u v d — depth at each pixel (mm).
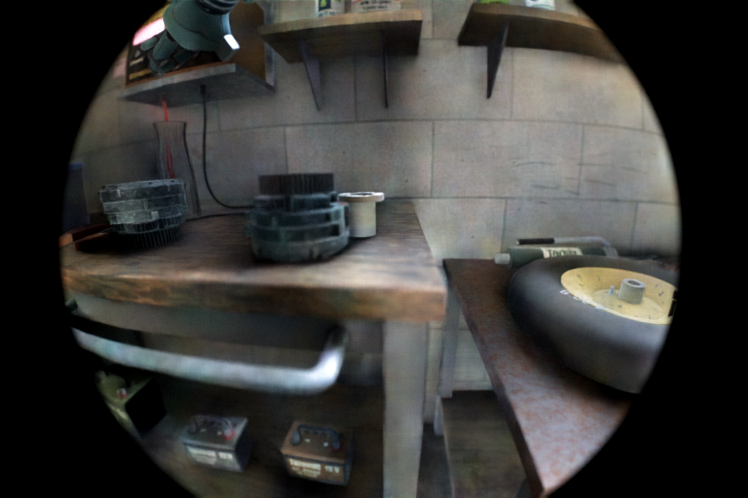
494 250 758
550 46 586
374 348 243
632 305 352
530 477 209
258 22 619
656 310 336
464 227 750
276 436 704
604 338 268
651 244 698
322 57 656
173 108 750
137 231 312
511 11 463
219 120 746
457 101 672
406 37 555
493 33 554
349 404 823
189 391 847
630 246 709
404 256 284
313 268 255
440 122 689
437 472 752
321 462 559
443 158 711
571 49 582
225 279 231
